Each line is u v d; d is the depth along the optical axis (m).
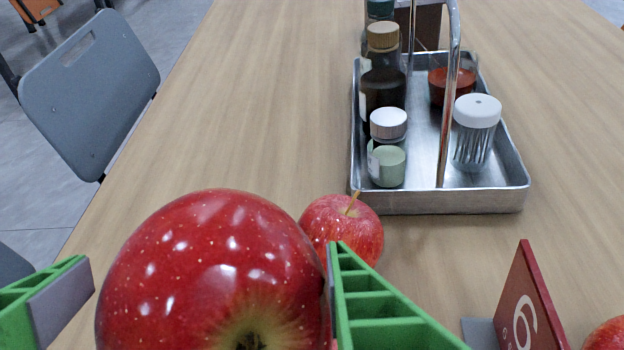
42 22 3.344
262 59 0.716
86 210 0.461
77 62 0.701
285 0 0.943
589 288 0.333
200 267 0.104
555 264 0.352
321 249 0.313
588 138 0.474
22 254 1.456
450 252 0.372
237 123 0.568
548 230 0.380
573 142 0.471
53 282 0.108
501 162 0.447
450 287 0.345
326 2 0.907
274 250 0.112
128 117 0.799
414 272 0.360
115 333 0.105
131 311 0.104
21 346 0.096
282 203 0.440
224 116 0.585
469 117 0.399
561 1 0.787
